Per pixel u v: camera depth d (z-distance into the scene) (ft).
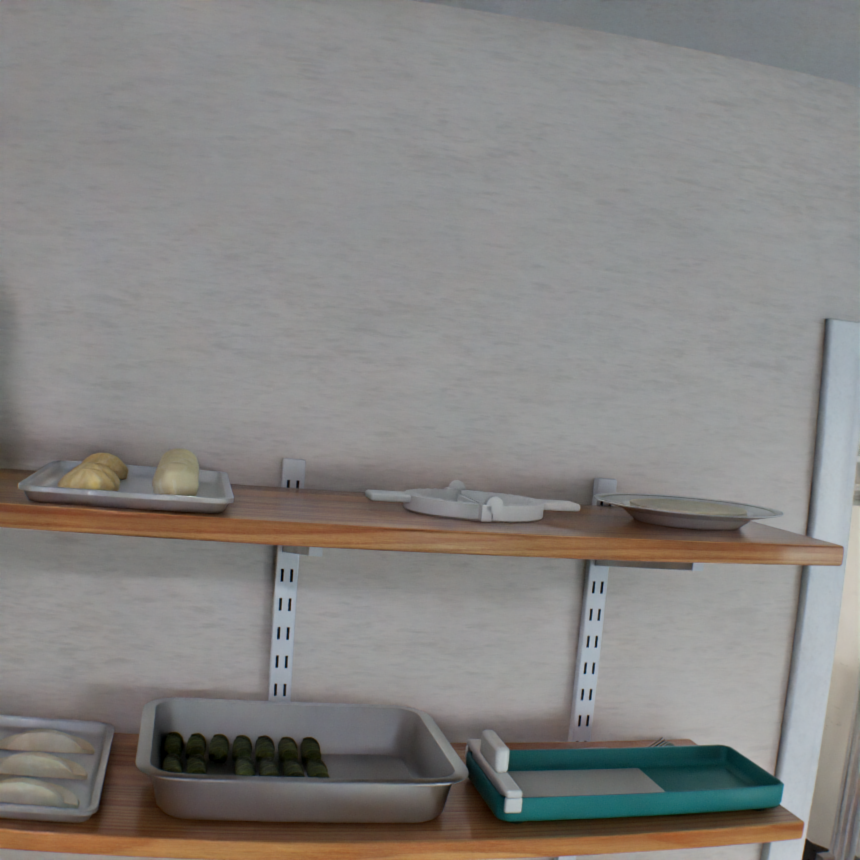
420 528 2.964
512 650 4.035
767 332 4.200
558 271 3.993
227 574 3.785
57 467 3.417
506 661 4.032
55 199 3.578
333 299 3.815
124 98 3.609
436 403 3.918
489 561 3.995
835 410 4.229
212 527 2.825
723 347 4.159
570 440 4.039
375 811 3.080
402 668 3.944
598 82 3.989
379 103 3.811
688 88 4.072
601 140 4.004
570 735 4.075
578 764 3.659
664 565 3.442
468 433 3.951
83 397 3.640
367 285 3.839
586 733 4.069
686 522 3.408
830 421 4.226
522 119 3.931
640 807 3.248
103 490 2.808
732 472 4.197
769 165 4.166
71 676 3.677
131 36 3.600
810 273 4.231
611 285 4.042
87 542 3.669
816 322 4.248
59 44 3.544
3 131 3.521
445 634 3.973
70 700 3.680
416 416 3.905
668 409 4.121
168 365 3.700
